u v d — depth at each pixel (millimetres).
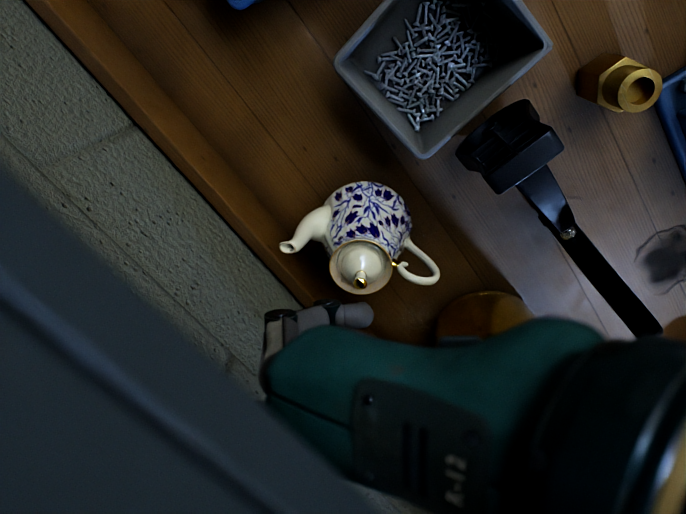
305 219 489
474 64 453
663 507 71
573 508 78
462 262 579
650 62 444
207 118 511
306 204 556
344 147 515
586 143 490
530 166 339
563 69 455
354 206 476
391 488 126
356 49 456
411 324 637
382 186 503
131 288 58
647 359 86
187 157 467
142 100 449
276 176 540
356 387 126
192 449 55
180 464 52
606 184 511
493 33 440
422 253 500
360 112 494
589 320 608
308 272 570
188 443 54
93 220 351
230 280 459
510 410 103
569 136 488
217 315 414
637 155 492
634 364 86
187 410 55
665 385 79
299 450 69
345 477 141
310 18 450
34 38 394
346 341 141
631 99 400
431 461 112
